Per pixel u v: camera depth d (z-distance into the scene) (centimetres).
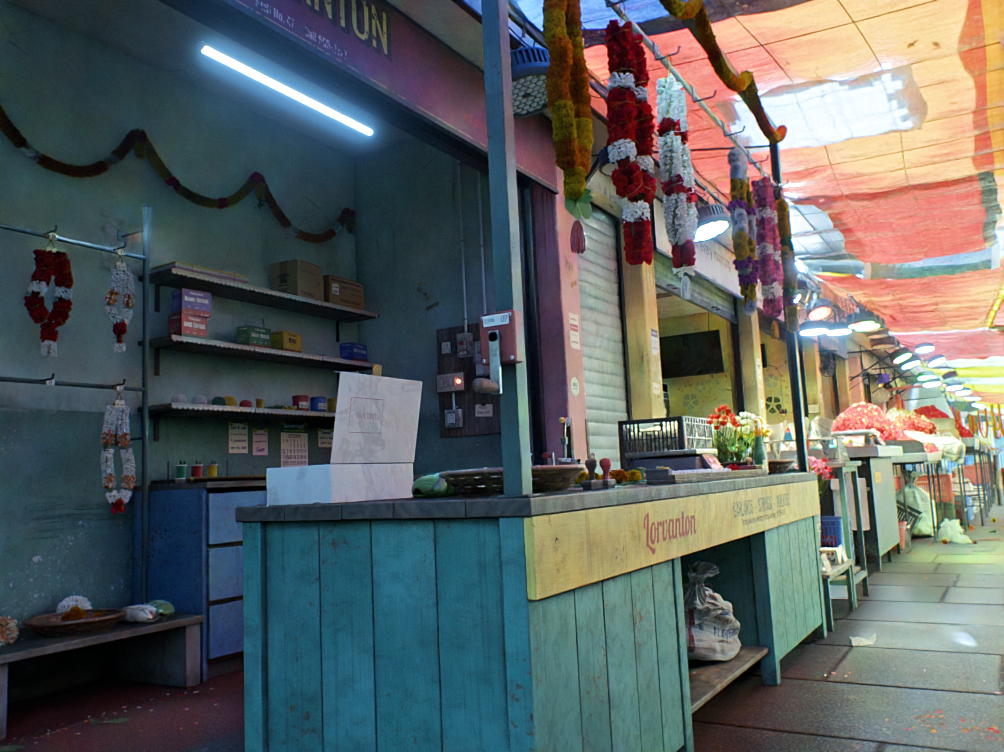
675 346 1110.9
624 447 442.0
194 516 348.9
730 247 716.0
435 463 475.7
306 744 178.7
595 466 203.2
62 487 344.3
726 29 369.9
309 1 289.3
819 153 515.3
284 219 462.0
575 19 187.4
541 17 357.6
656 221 572.3
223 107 439.7
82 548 348.9
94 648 348.9
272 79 414.0
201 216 419.9
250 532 190.1
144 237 369.9
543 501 157.2
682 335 1105.0
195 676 333.2
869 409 801.4
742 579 302.1
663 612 209.1
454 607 162.3
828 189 586.5
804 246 805.5
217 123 435.1
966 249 739.5
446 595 163.5
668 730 203.9
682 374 1108.9
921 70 413.2
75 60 369.3
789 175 556.2
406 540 169.6
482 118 383.3
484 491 176.0
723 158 533.2
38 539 333.7
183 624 328.8
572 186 180.2
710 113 302.3
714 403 1091.6
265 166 461.3
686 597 273.0
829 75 411.7
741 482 272.0
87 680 344.9
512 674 152.6
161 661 337.8
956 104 443.6
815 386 1028.5
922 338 1343.9
